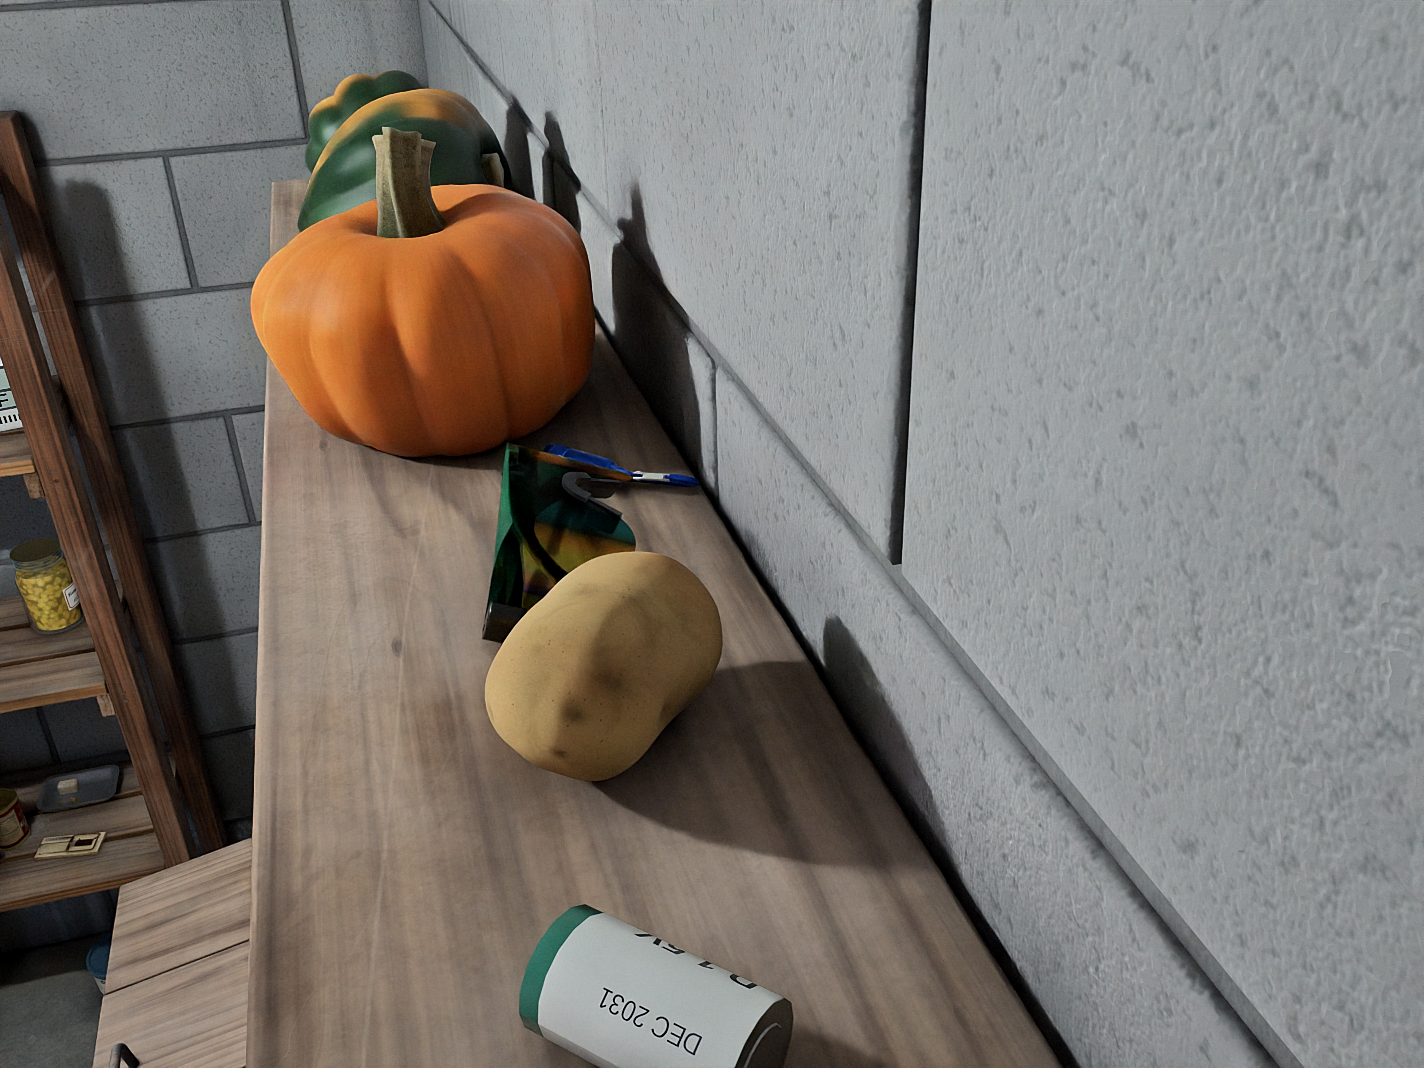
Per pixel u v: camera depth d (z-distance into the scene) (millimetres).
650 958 310
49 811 2138
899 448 376
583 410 677
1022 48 269
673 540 555
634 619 412
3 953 2403
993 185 290
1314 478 205
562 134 837
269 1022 339
